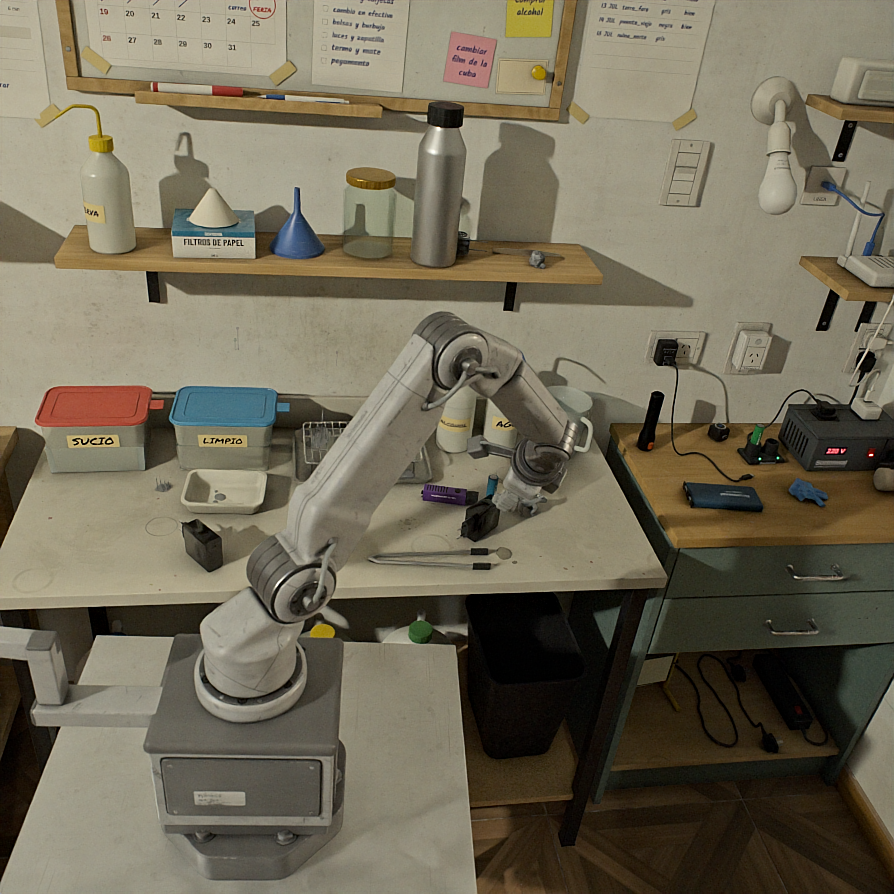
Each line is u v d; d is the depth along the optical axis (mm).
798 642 1786
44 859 1012
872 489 1749
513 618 1965
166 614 1998
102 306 1575
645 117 1528
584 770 1760
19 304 1550
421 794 1130
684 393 1868
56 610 1945
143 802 1084
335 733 941
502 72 1440
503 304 1689
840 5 1473
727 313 1774
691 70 1495
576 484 1668
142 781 1109
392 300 1651
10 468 1730
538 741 1853
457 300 1670
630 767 1962
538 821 1948
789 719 2080
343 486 885
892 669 1879
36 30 1321
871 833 1966
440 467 1674
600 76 1478
